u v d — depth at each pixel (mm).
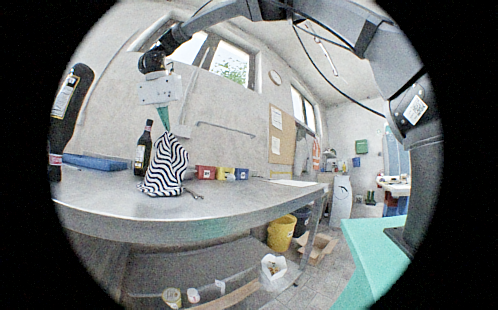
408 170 820
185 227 117
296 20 109
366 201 1767
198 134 818
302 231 1100
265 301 249
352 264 415
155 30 591
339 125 2852
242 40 1259
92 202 56
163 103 231
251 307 215
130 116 510
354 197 2179
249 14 118
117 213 71
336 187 1333
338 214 1200
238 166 1007
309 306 210
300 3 65
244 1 89
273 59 1631
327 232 1086
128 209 92
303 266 442
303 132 1595
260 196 291
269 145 1254
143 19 377
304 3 61
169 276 302
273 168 1285
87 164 167
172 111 702
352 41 52
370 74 1267
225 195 278
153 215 104
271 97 1404
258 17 122
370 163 1945
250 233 930
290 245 966
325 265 541
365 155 2097
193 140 791
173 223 109
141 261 309
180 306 149
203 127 845
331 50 1232
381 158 1674
